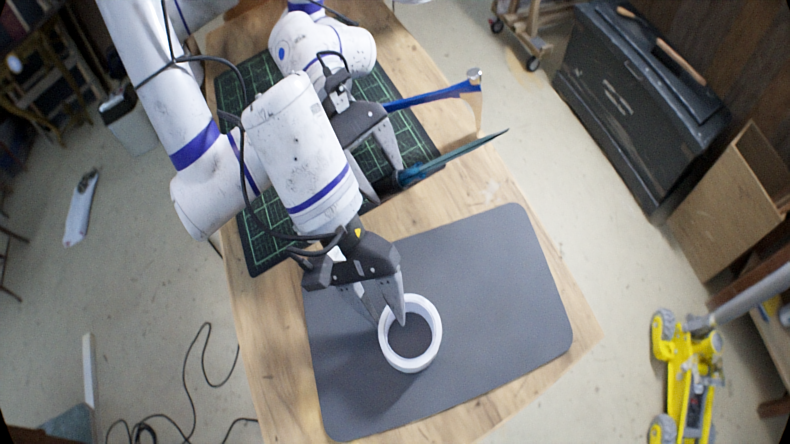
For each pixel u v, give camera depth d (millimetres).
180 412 1091
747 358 1007
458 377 511
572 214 1426
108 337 1220
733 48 974
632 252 1321
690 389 878
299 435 479
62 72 1514
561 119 1686
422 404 495
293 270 609
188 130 400
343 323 560
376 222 647
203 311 1290
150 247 1439
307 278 406
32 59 1535
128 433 1021
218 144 446
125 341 1216
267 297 587
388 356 489
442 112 767
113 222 1520
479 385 503
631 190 1469
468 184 677
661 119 1151
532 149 1597
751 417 884
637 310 1199
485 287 577
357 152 720
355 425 484
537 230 624
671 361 1020
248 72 877
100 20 1958
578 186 1492
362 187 543
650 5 1343
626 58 1215
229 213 474
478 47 1968
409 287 584
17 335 1184
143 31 323
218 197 447
